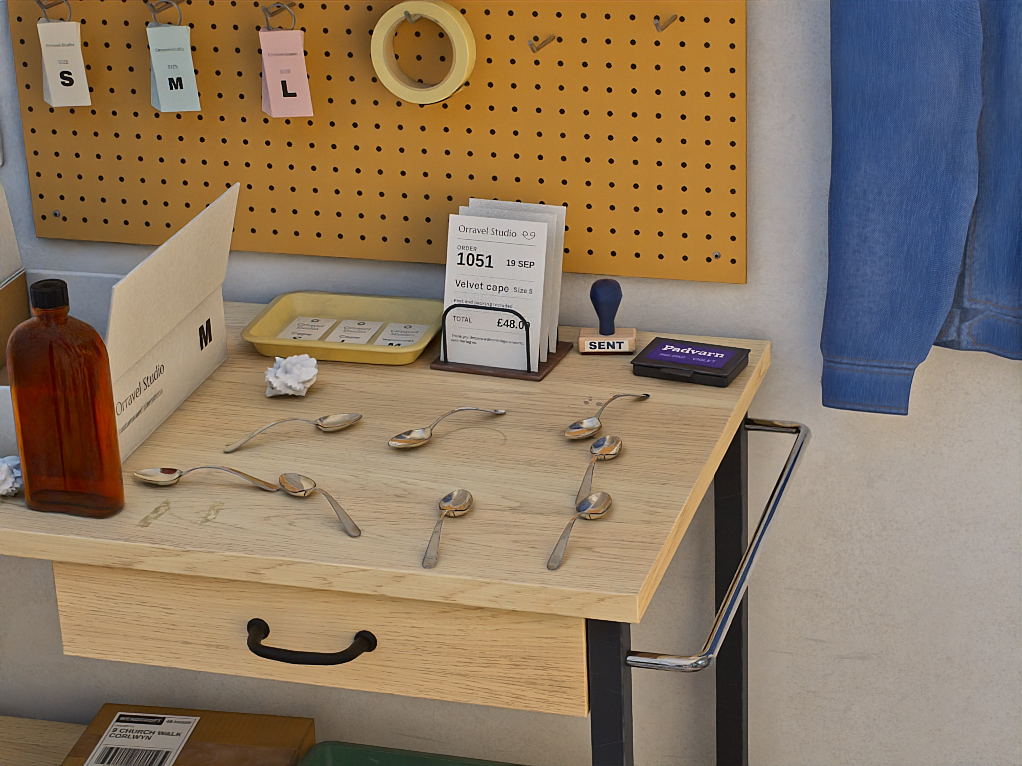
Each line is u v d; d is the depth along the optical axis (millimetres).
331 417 2287
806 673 2599
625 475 2159
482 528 2072
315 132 2498
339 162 2504
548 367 2385
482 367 2391
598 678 2013
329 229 2538
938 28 2204
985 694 2545
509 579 1983
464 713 2751
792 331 2449
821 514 2520
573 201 2443
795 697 2615
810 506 2520
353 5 2430
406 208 2502
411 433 2247
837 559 2535
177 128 2544
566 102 2404
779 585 2567
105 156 2583
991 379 2406
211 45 2495
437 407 2319
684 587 2602
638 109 2384
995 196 2273
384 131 2475
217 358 2431
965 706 2558
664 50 2352
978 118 2230
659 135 2388
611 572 1987
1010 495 2449
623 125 2395
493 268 2382
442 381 2378
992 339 2344
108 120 2565
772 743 2646
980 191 2276
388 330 2497
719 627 2043
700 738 2671
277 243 2563
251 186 2545
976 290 2320
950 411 2432
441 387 2364
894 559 2515
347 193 2515
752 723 2644
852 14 2234
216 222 2339
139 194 2589
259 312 2575
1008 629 2508
